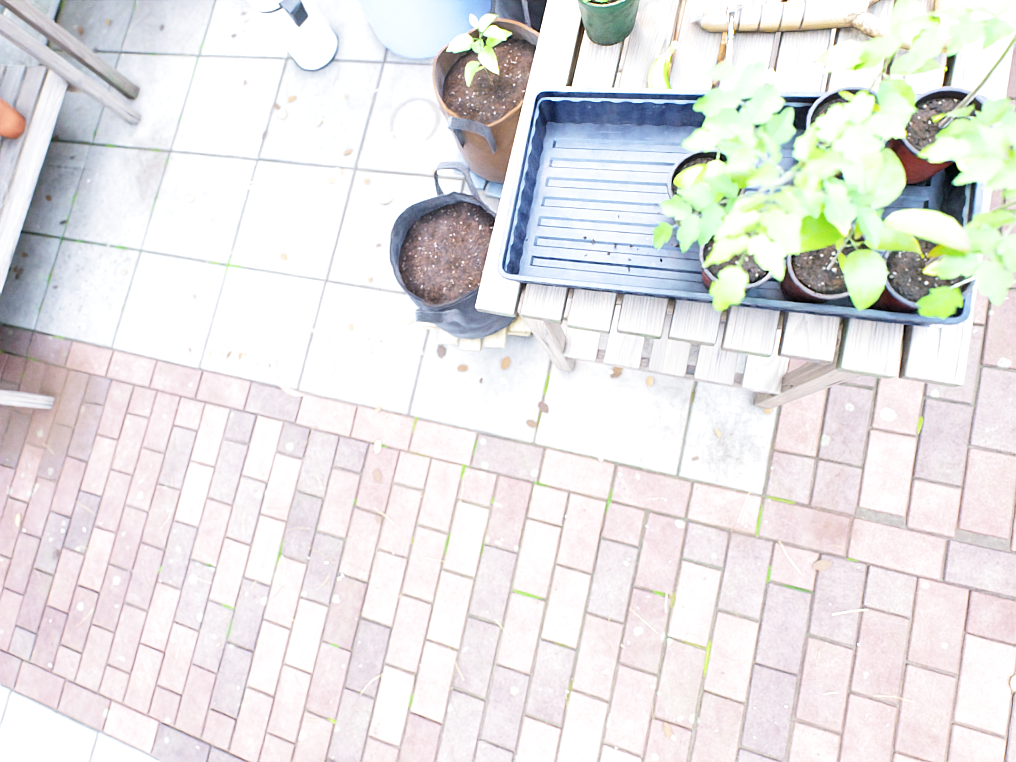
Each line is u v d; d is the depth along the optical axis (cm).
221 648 165.6
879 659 126.3
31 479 192.5
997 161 41.4
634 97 70.3
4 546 190.9
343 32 189.3
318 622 159.5
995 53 65.8
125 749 168.1
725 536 137.5
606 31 74.5
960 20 44.9
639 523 142.8
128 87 204.0
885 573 128.4
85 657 176.4
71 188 209.1
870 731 124.7
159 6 212.4
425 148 174.8
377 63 184.9
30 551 187.8
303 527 165.0
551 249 74.8
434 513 156.1
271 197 186.0
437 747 146.5
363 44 186.5
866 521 131.0
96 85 188.4
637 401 147.5
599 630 141.3
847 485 132.9
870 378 135.3
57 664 178.4
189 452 178.6
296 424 171.6
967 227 45.1
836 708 126.8
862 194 47.4
